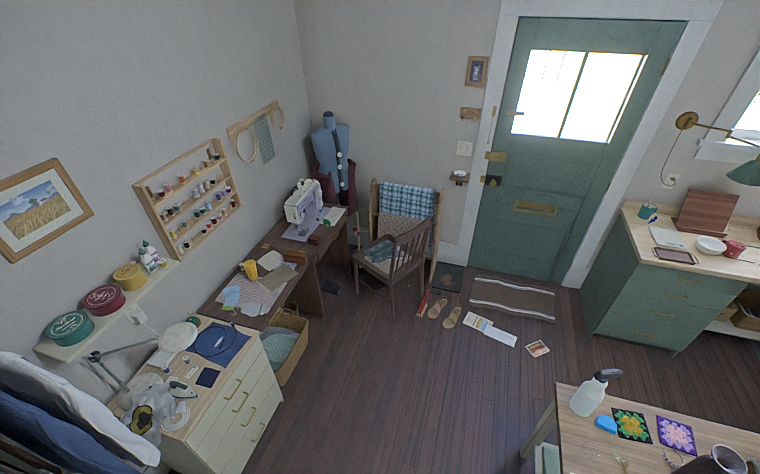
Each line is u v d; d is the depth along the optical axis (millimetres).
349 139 2736
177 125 1661
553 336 2725
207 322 1891
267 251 2377
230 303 2015
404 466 2039
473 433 2176
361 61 2469
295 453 2097
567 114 2278
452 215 3051
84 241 1354
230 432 1771
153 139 1554
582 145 2363
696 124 2061
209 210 1900
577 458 1382
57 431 856
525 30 2061
